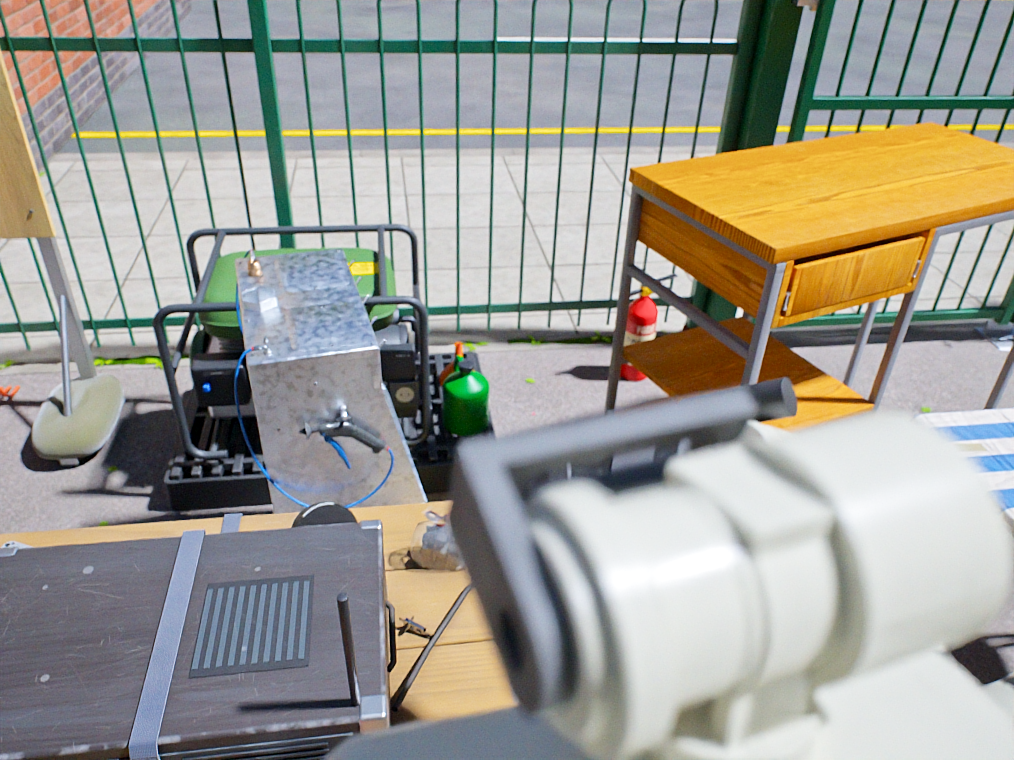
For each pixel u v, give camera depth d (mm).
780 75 2595
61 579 945
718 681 185
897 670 290
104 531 1218
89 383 2600
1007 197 1846
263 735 802
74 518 2276
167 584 945
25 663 850
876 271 1749
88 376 2627
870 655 191
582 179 4676
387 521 1258
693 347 2242
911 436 211
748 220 1679
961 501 198
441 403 2592
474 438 2610
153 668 847
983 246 3047
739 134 2756
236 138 2547
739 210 1723
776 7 2474
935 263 3894
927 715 271
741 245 1650
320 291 1678
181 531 1224
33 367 2882
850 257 1681
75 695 821
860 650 190
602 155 5044
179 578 949
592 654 169
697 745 209
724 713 206
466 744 261
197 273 2463
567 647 174
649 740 176
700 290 3098
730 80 2685
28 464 2458
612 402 2302
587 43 2543
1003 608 2127
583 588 173
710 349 2236
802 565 187
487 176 4657
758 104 2638
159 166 4596
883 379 1999
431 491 2409
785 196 1801
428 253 3781
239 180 4464
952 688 282
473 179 4609
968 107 2709
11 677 836
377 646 884
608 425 215
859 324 3157
